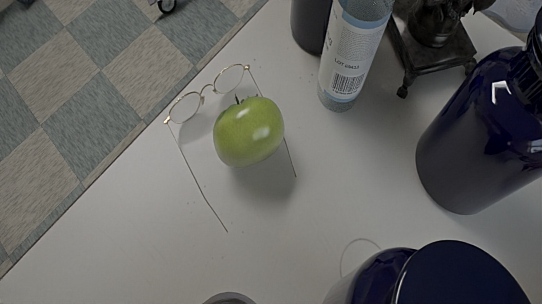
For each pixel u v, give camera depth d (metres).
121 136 1.266
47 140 1.256
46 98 1.326
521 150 0.272
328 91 0.416
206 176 0.409
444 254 0.179
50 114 1.299
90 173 1.208
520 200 0.401
